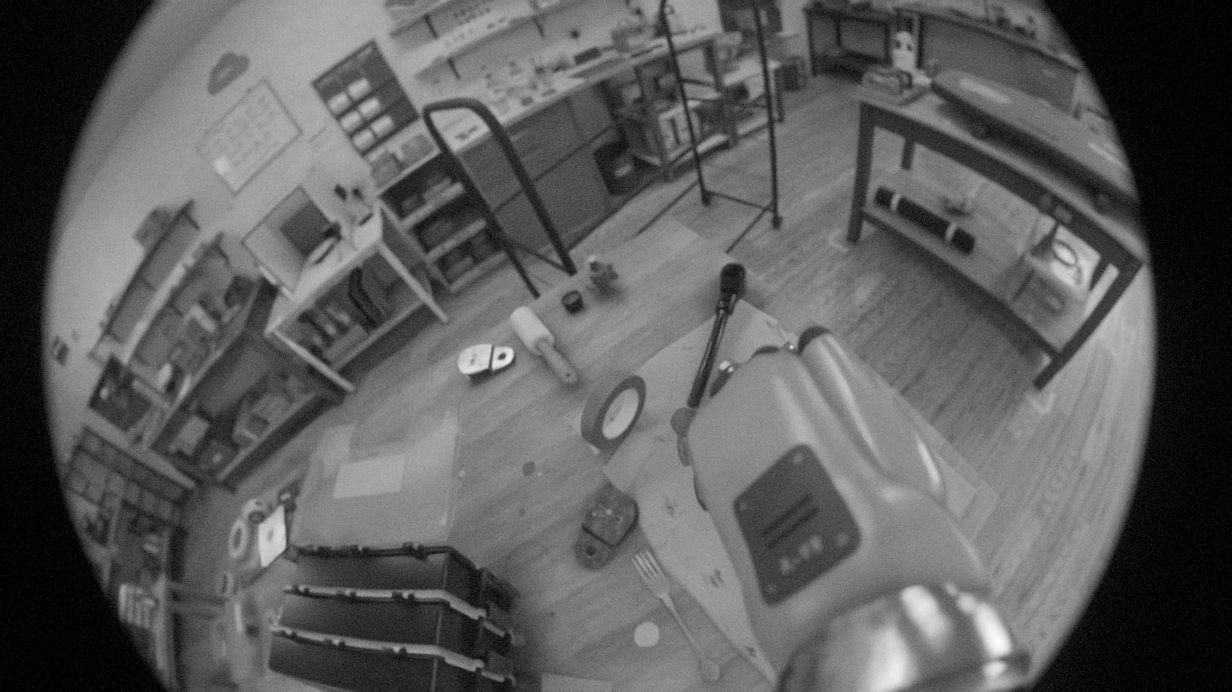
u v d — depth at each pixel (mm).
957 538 57
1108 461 576
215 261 1760
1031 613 515
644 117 2244
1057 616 438
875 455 87
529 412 672
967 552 53
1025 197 707
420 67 1811
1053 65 886
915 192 1439
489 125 727
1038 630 460
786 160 2265
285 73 1404
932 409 1109
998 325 1139
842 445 96
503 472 615
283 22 1205
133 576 1374
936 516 64
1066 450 728
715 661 353
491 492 598
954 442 1004
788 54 2820
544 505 557
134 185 1120
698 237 801
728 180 2308
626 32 1847
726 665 345
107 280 1226
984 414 995
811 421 108
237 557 649
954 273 1177
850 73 2916
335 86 1613
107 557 1034
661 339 674
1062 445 748
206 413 2246
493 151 1824
